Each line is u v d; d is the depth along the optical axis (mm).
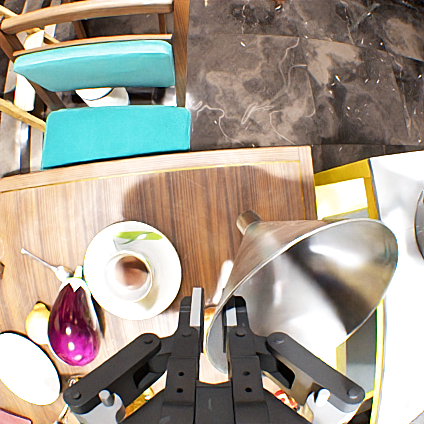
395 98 1390
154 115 792
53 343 387
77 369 502
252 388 101
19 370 478
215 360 180
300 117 1326
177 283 507
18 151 1190
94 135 771
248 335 137
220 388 108
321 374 110
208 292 530
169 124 794
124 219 516
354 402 92
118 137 778
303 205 548
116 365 115
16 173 1190
